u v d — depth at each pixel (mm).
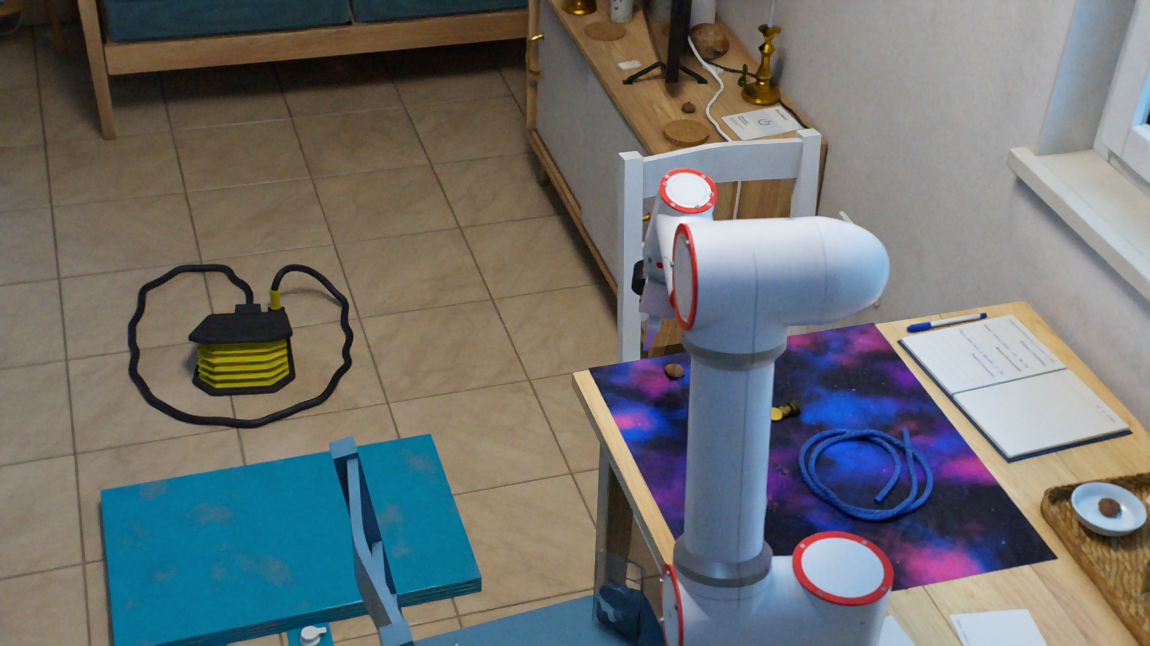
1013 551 2160
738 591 1763
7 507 3216
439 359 3663
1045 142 2582
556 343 3733
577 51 3759
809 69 3361
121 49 4244
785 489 2238
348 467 2060
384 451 3335
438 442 3426
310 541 3111
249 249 3995
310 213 4144
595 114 3632
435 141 4477
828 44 3258
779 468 2274
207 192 4202
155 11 4225
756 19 3592
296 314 3781
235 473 3262
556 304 3861
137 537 3104
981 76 2716
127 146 4372
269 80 4719
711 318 1631
